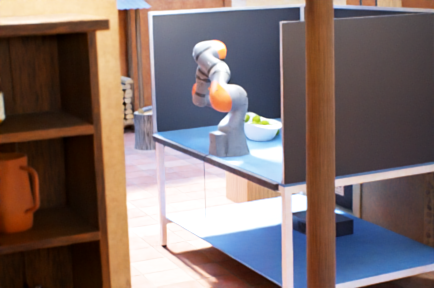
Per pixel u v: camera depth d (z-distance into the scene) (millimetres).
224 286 5852
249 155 5681
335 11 6547
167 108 6590
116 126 2428
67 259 2423
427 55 5174
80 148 2213
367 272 5339
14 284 2373
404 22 5062
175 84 6585
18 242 2071
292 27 4745
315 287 4422
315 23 4157
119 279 2511
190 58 6603
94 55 2058
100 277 2178
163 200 6644
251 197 7693
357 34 4935
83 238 2124
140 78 11278
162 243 6702
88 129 2083
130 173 9204
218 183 8655
